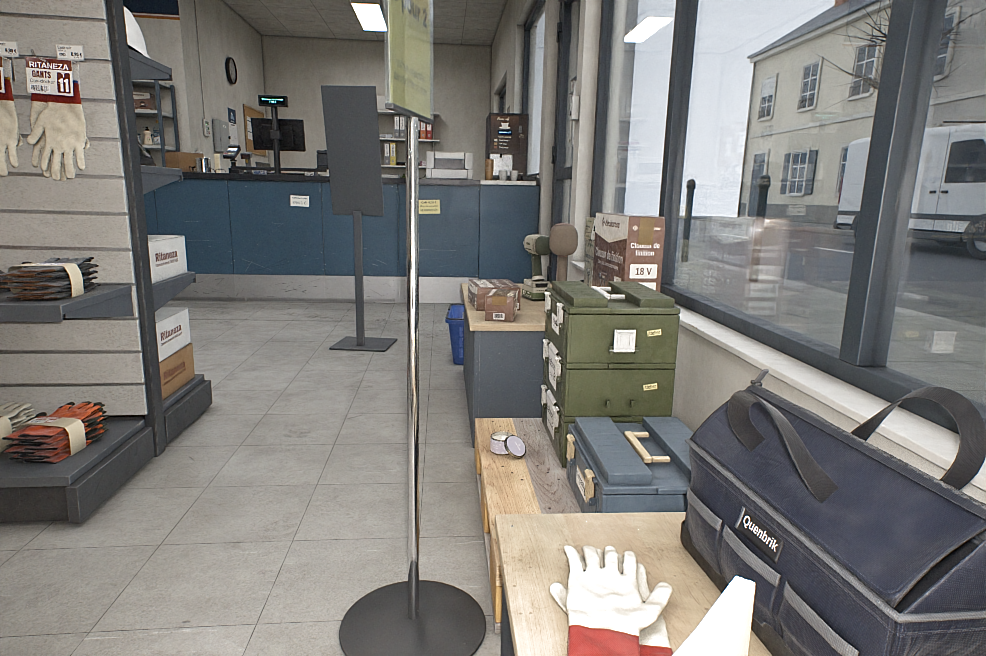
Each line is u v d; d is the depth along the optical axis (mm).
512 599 849
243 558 1468
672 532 1027
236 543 1529
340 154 3204
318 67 9403
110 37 1757
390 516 1664
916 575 582
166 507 1695
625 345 1563
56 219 1823
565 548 905
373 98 3089
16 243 1828
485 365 2064
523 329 2039
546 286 2486
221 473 1899
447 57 9505
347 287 4821
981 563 573
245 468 1935
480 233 4813
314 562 1455
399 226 4757
